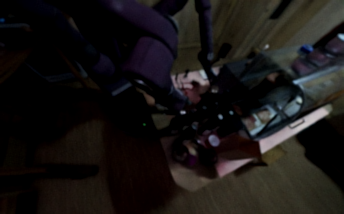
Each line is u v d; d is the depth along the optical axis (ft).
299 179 5.154
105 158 4.394
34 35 2.565
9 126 3.757
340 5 5.139
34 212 3.412
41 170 3.273
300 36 6.507
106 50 2.516
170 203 4.026
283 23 7.002
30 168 2.980
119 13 0.543
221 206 4.212
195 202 4.150
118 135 4.885
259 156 1.999
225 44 8.615
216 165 2.636
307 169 5.451
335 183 5.323
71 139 4.535
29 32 2.439
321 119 6.243
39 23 0.955
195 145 2.791
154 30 0.576
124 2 0.541
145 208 3.858
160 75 0.583
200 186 2.382
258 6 6.366
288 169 5.306
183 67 7.686
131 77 0.591
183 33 7.744
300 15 6.294
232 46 8.485
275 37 7.537
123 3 0.539
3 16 3.335
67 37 1.228
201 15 1.993
